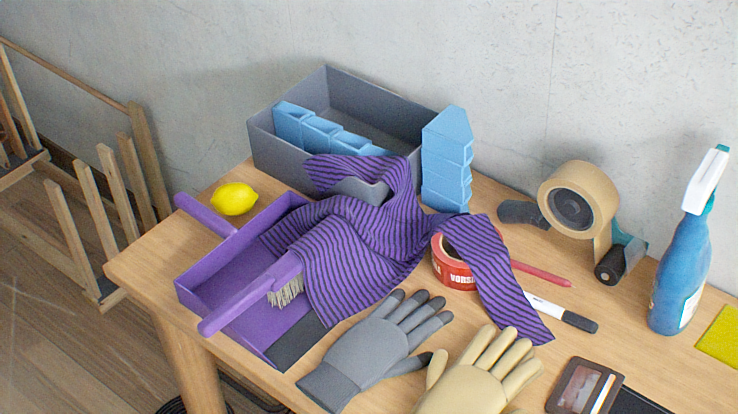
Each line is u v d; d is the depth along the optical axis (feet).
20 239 8.605
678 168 4.388
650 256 4.834
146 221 8.110
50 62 8.325
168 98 7.270
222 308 4.361
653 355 4.352
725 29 3.821
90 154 8.925
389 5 5.042
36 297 8.190
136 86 7.506
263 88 6.312
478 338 4.327
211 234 5.067
